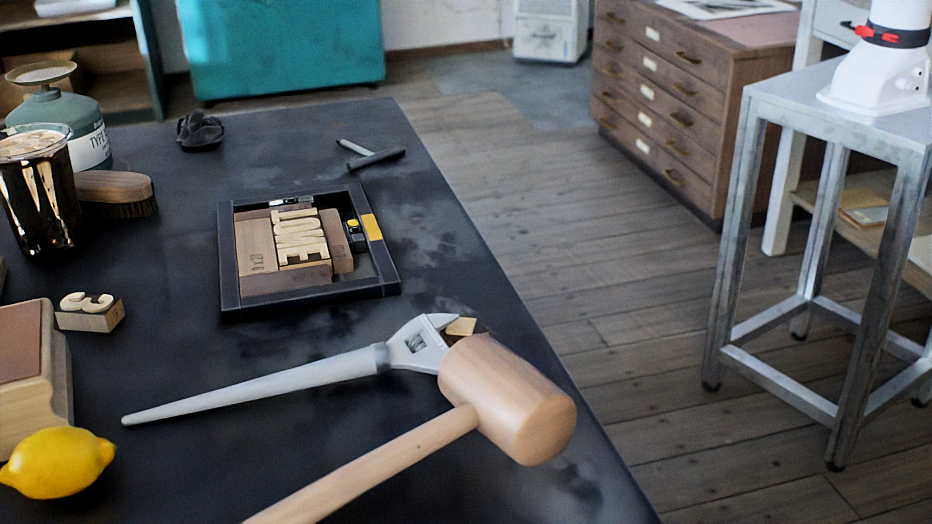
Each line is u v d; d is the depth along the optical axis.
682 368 2.121
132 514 0.558
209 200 0.981
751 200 1.778
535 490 0.565
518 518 0.544
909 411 1.940
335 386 0.670
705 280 2.479
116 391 0.675
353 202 0.927
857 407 1.678
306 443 0.613
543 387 0.567
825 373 2.079
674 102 2.765
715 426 1.928
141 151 1.122
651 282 2.480
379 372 0.664
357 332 0.734
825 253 2.068
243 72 3.869
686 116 2.703
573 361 2.160
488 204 2.977
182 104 4.038
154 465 0.599
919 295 2.364
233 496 0.570
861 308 2.320
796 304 2.104
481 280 0.803
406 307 0.767
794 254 2.591
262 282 0.784
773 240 2.558
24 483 0.543
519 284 2.498
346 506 0.558
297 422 0.634
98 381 0.687
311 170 1.048
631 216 2.854
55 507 0.565
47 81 0.978
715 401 2.005
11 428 0.595
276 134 1.160
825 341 2.195
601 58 3.273
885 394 1.788
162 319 0.764
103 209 0.943
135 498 0.571
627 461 1.840
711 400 2.008
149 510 0.561
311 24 3.841
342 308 0.769
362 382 0.673
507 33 4.646
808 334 2.225
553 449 0.578
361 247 0.854
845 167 1.953
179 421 0.640
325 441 0.614
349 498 0.536
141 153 1.116
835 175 1.947
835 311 2.070
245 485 0.579
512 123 3.662
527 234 2.770
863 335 1.612
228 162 1.079
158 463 0.600
